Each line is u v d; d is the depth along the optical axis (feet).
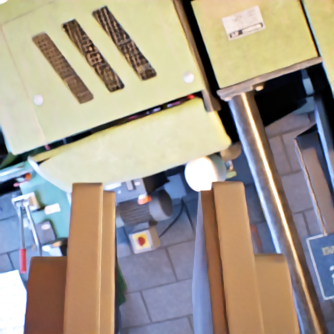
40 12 6.112
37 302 0.407
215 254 0.405
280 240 5.887
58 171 6.533
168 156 6.215
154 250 14.464
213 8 5.679
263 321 0.402
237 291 0.382
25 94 6.365
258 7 5.553
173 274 14.397
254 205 13.577
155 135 6.155
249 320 0.370
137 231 12.695
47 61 6.216
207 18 5.710
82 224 0.412
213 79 6.059
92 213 0.418
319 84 8.297
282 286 0.418
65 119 6.305
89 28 6.011
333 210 6.438
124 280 14.802
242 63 5.674
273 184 5.840
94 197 0.427
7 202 15.488
